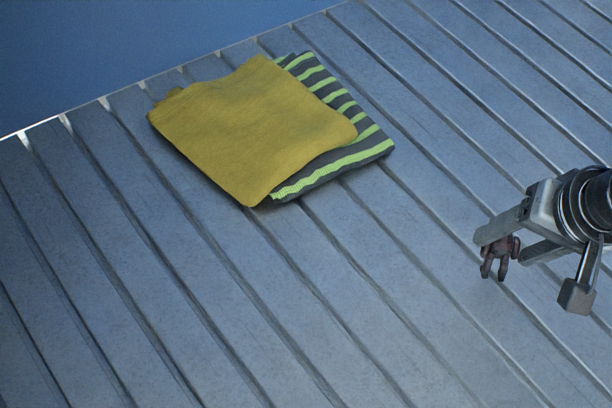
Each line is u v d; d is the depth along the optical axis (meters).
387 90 1.242
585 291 0.803
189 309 1.010
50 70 1.161
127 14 1.174
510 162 1.157
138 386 0.946
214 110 1.178
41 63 1.146
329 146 1.123
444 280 1.037
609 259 1.056
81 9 1.130
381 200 1.114
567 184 0.825
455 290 1.028
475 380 0.952
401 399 0.952
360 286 1.032
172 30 1.230
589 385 0.946
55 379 0.950
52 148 1.171
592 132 1.194
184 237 1.076
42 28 1.115
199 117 1.176
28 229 1.086
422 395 0.941
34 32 1.112
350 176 1.140
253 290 1.029
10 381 0.946
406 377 0.955
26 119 1.186
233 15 1.272
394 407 0.932
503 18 1.350
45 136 1.185
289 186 1.106
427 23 1.339
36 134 1.188
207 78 1.257
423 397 0.939
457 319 1.002
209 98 1.187
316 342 0.983
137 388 0.945
